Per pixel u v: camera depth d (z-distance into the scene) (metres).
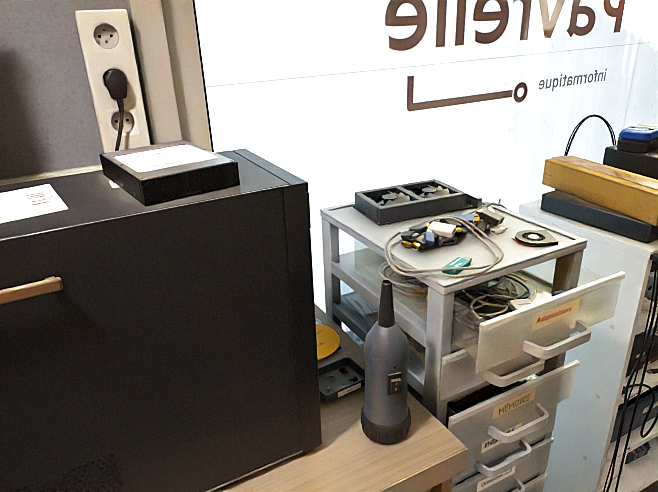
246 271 0.562
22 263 0.454
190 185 0.523
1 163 0.911
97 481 0.563
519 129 1.513
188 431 0.597
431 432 0.732
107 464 0.562
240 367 0.601
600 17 1.511
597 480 1.494
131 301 0.512
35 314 0.474
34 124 0.914
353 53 1.189
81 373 0.513
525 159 1.567
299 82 1.153
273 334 0.607
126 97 0.931
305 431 0.682
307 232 0.579
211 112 1.086
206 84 1.062
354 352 0.911
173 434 0.589
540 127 1.550
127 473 0.577
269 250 0.566
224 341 0.579
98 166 0.971
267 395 0.634
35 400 0.501
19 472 0.518
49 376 0.499
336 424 0.753
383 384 0.676
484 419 0.830
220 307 0.562
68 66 0.908
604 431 1.434
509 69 1.419
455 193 0.962
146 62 0.952
